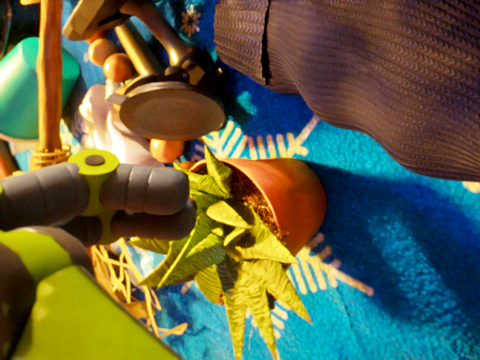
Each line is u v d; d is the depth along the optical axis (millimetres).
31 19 483
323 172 249
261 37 228
